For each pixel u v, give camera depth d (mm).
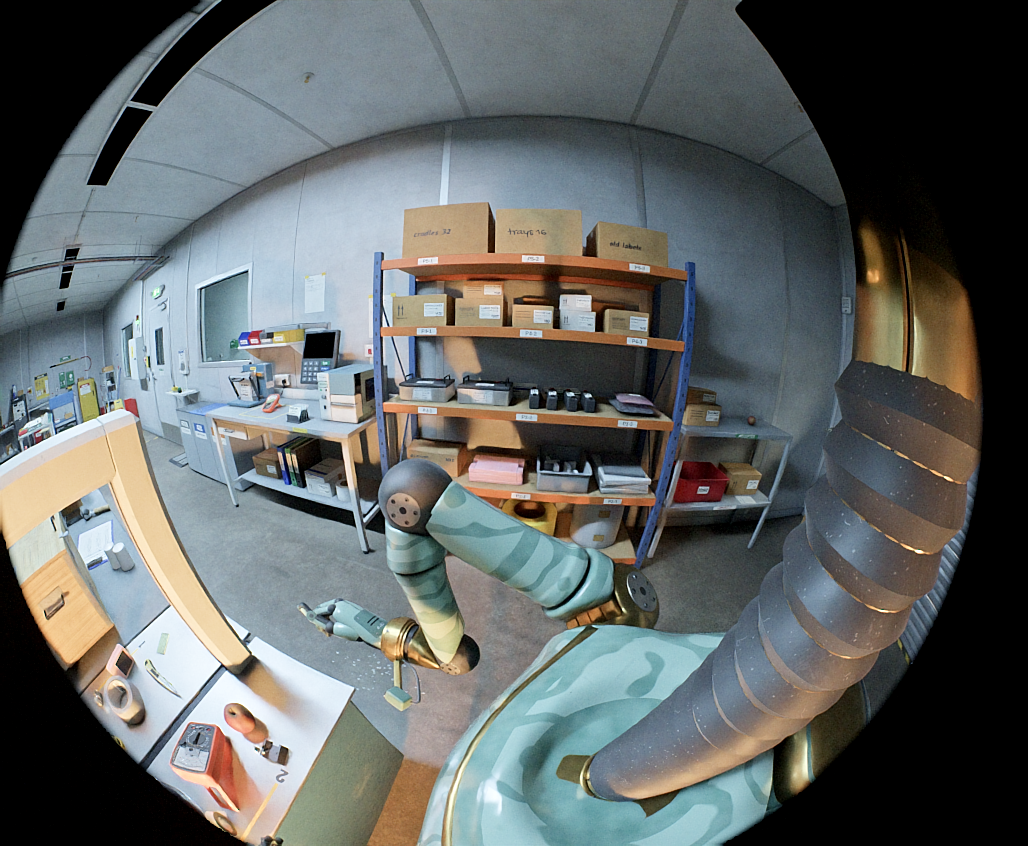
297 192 1816
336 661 953
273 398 1848
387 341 2019
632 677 118
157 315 2495
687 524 1978
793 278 1345
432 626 257
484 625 1276
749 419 1538
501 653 1107
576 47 698
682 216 1459
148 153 573
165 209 1435
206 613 281
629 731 67
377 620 308
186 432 2220
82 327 2507
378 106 1241
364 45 642
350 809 174
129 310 2714
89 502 480
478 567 242
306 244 1927
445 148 1589
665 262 1244
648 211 1502
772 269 1384
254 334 2018
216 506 1895
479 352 1935
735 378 1659
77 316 2233
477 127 1512
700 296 1581
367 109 1251
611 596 222
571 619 234
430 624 257
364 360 2084
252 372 1952
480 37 689
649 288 1598
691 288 1155
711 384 1708
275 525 1858
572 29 564
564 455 1893
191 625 245
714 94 690
